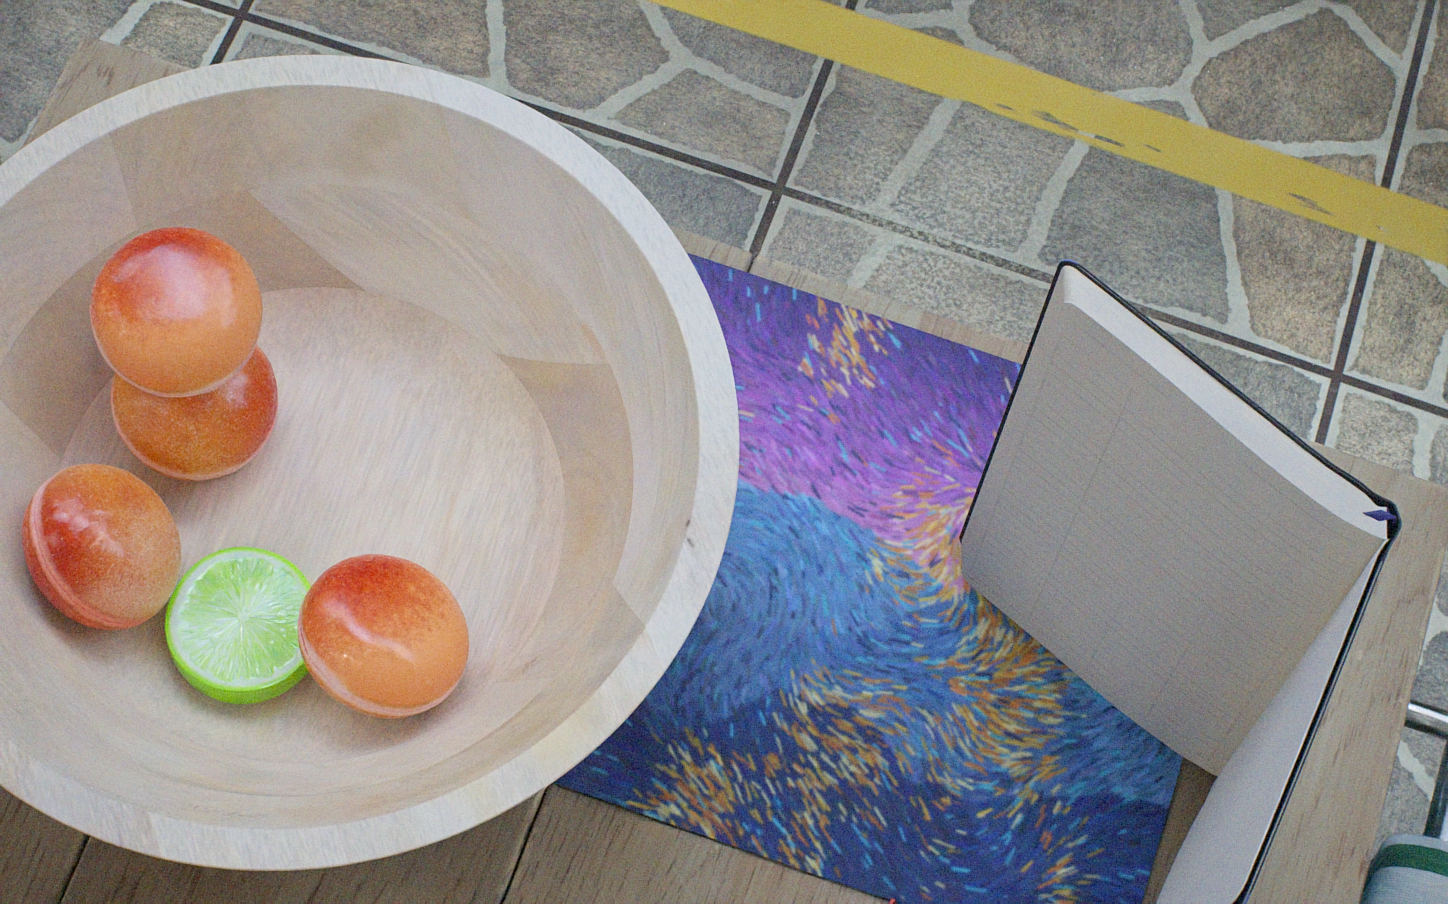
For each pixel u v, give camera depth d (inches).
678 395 35.46
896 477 39.34
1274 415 78.25
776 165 80.85
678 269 35.93
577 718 33.06
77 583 35.01
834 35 83.04
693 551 34.13
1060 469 34.36
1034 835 37.08
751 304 40.44
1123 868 36.95
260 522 37.59
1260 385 78.66
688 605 33.80
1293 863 37.19
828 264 79.47
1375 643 38.74
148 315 35.23
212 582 36.57
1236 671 34.74
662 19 82.90
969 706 37.86
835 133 81.48
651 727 37.42
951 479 39.39
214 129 37.05
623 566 35.25
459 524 37.73
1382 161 82.41
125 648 36.46
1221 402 30.96
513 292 37.67
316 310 38.66
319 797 33.63
